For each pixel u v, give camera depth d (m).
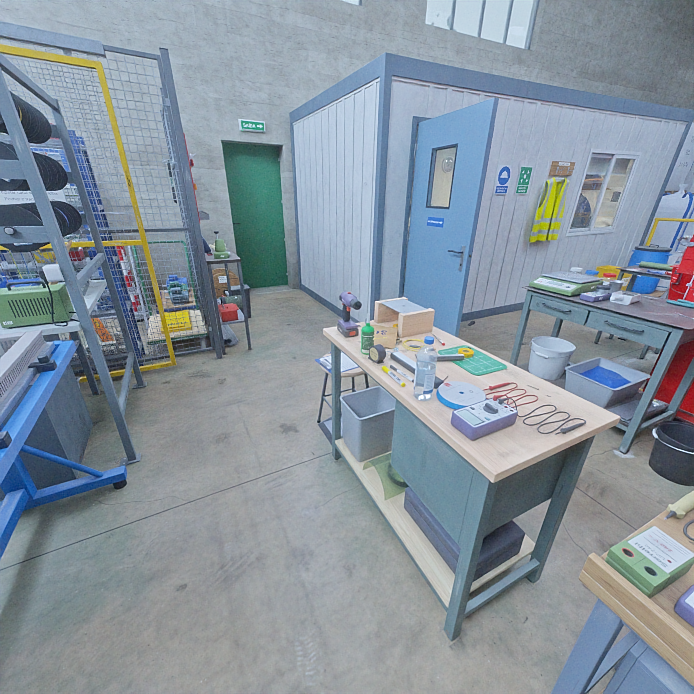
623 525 1.646
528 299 2.452
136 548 1.515
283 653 1.178
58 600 1.334
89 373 2.559
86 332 1.640
